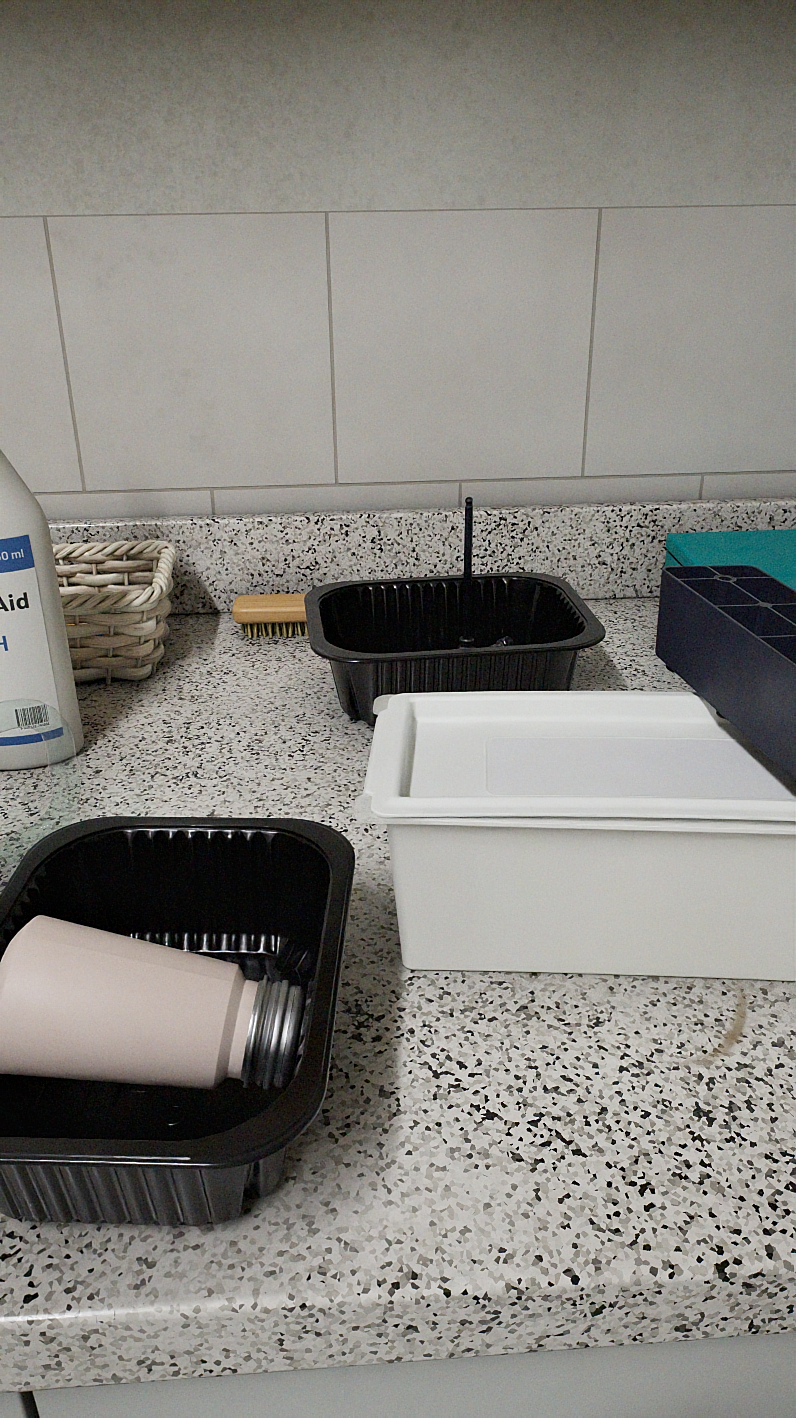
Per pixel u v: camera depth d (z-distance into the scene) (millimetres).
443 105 735
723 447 857
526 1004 456
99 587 823
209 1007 374
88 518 847
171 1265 348
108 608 719
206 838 475
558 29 720
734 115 751
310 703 721
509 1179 376
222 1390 373
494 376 819
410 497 857
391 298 789
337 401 820
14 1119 396
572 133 749
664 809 420
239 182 748
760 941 454
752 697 449
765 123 754
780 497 879
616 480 863
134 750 664
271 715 705
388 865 549
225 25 706
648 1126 397
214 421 820
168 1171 334
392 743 478
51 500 839
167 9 700
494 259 782
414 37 716
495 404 829
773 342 823
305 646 809
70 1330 335
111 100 720
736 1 720
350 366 809
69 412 810
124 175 741
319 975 385
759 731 446
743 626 453
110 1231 360
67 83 714
